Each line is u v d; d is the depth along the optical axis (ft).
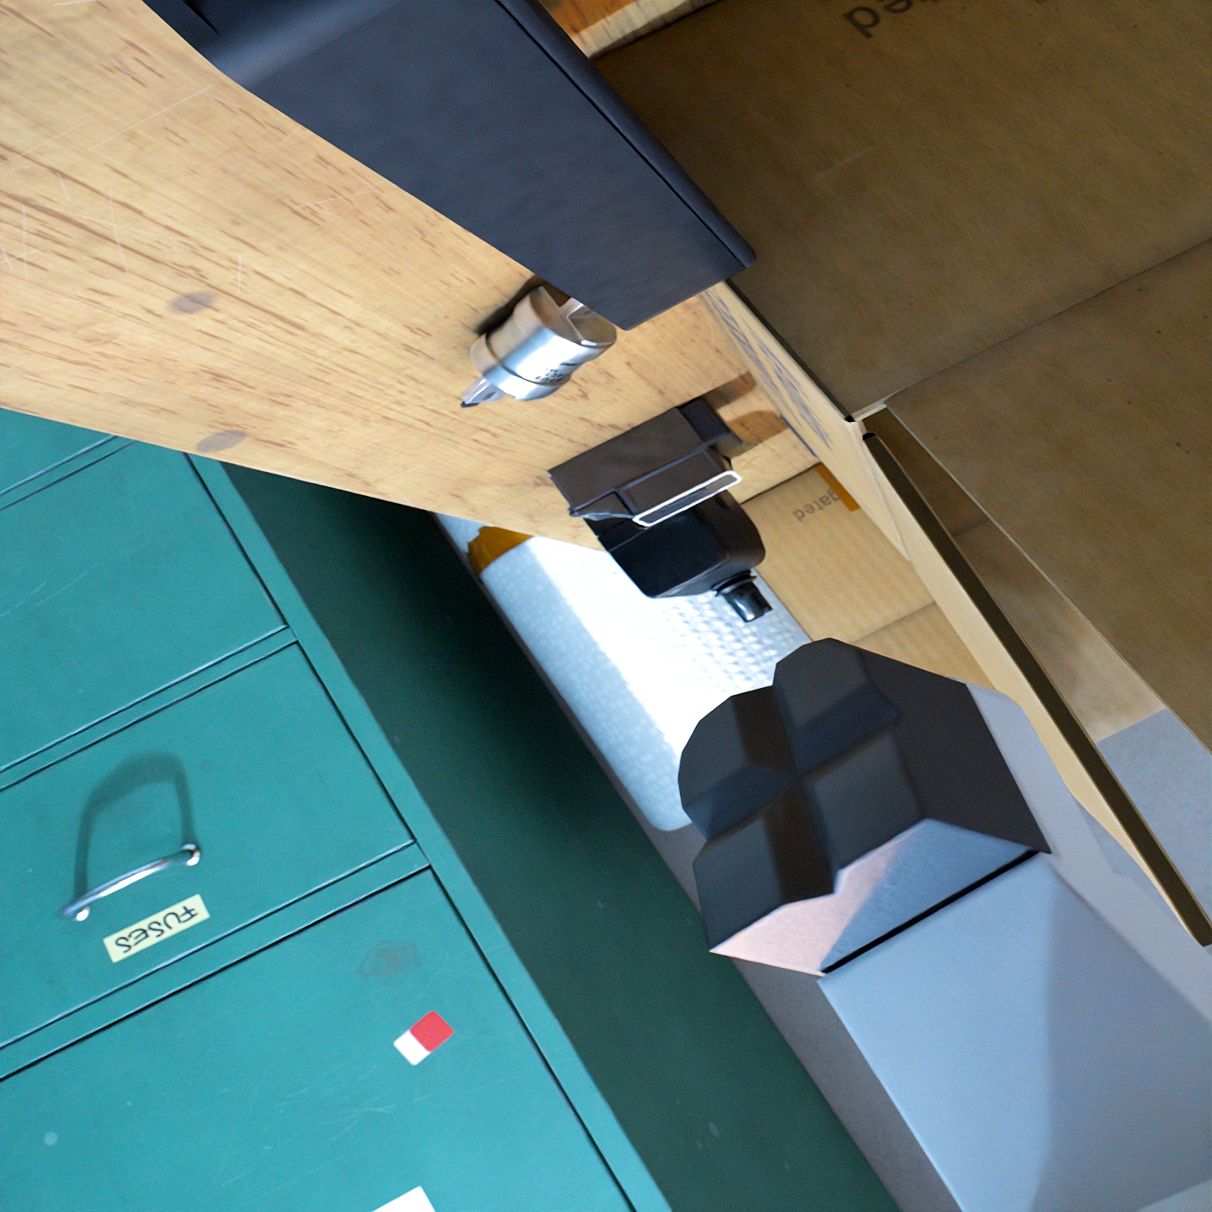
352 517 4.702
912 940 0.230
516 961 3.351
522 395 1.146
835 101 0.802
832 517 2.424
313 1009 3.410
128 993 3.523
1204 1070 0.199
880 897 0.225
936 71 0.797
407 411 1.272
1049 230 0.745
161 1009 3.489
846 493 2.431
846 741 0.241
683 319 1.390
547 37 0.413
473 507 1.683
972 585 0.689
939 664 2.278
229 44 0.356
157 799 3.703
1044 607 1.642
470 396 1.186
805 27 0.827
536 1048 3.272
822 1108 4.362
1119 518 0.660
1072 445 0.685
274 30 0.356
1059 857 0.222
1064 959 0.214
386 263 0.978
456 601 4.996
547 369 1.127
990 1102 0.217
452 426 1.369
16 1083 3.497
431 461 1.441
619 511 1.646
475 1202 3.171
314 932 3.481
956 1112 0.220
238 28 0.354
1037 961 0.216
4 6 0.592
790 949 0.233
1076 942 0.213
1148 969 0.206
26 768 3.822
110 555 4.016
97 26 0.629
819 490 2.447
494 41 0.401
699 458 1.647
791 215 0.777
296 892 3.529
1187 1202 0.182
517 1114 3.222
